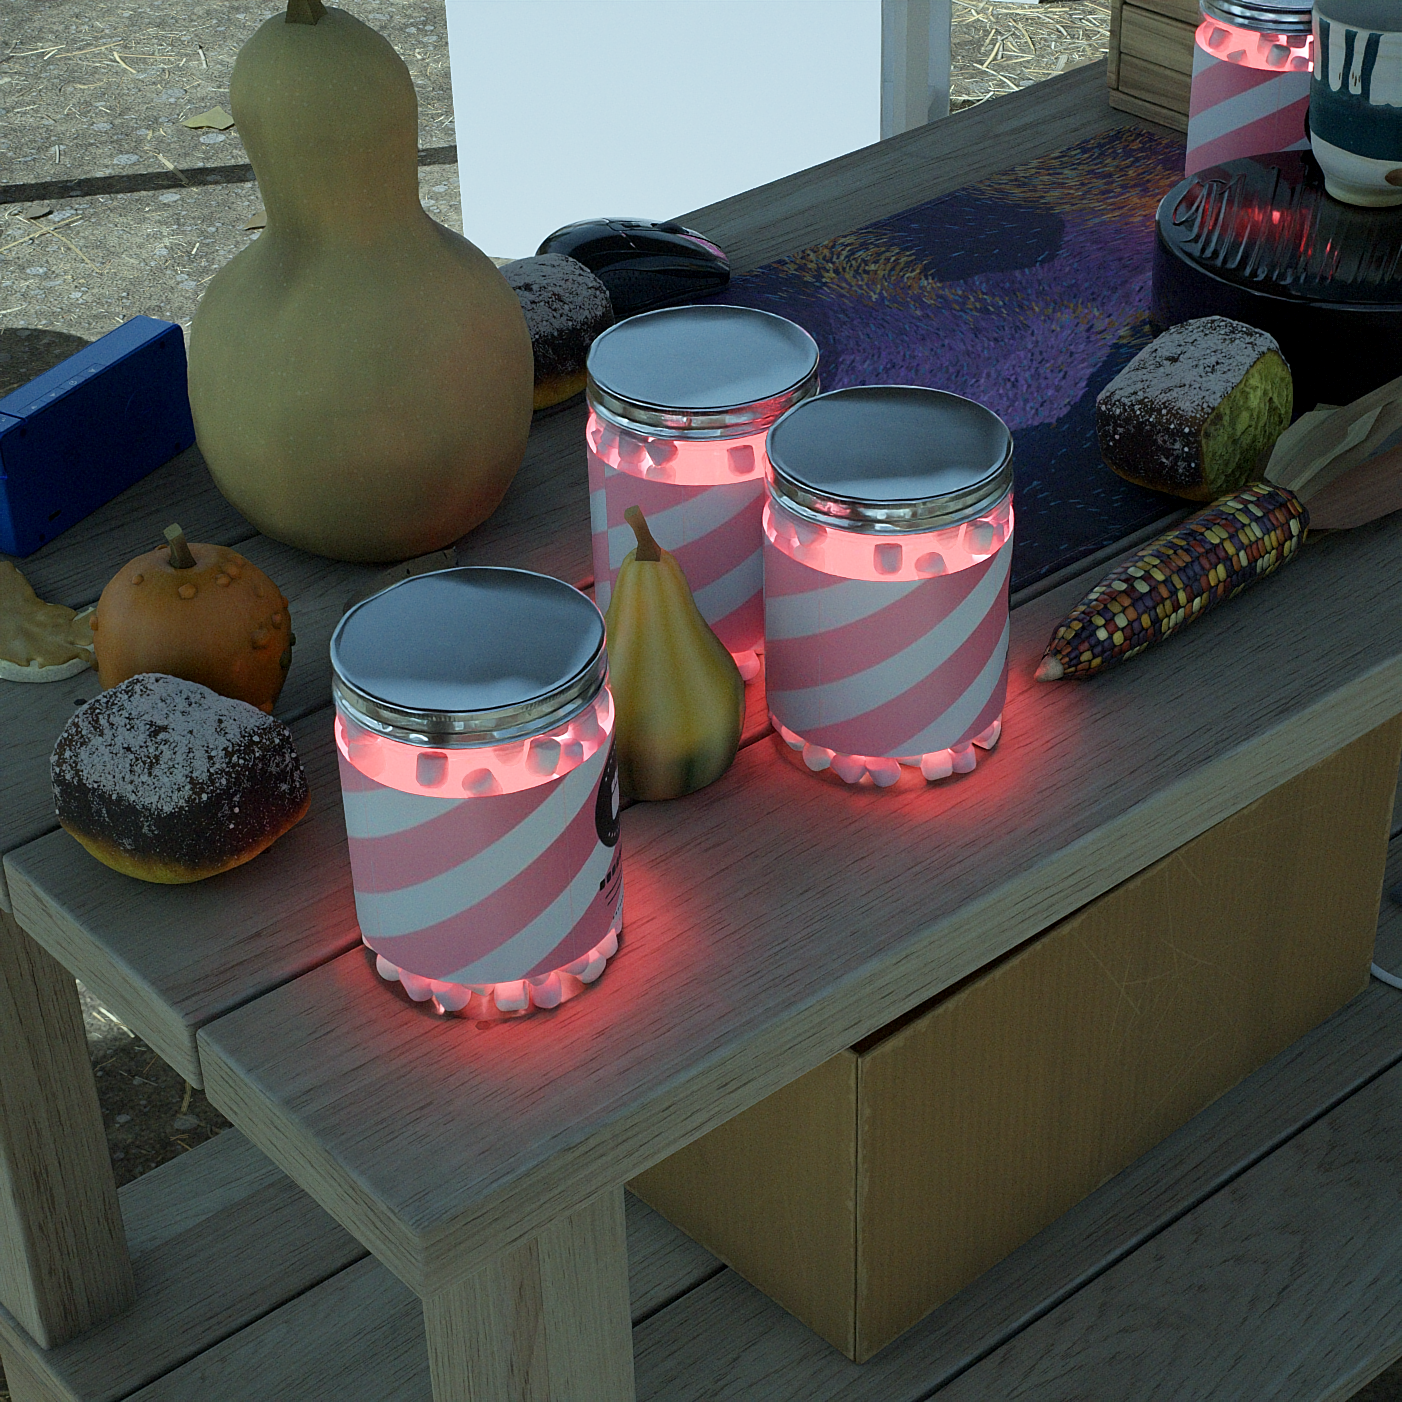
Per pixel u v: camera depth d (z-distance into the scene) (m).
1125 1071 1.575
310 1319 1.542
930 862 1.083
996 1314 1.531
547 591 0.999
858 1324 1.484
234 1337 1.532
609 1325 1.065
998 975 1.438
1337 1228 1.580
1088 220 1.585
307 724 1.176
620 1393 1.088
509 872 0.972
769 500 1.121
